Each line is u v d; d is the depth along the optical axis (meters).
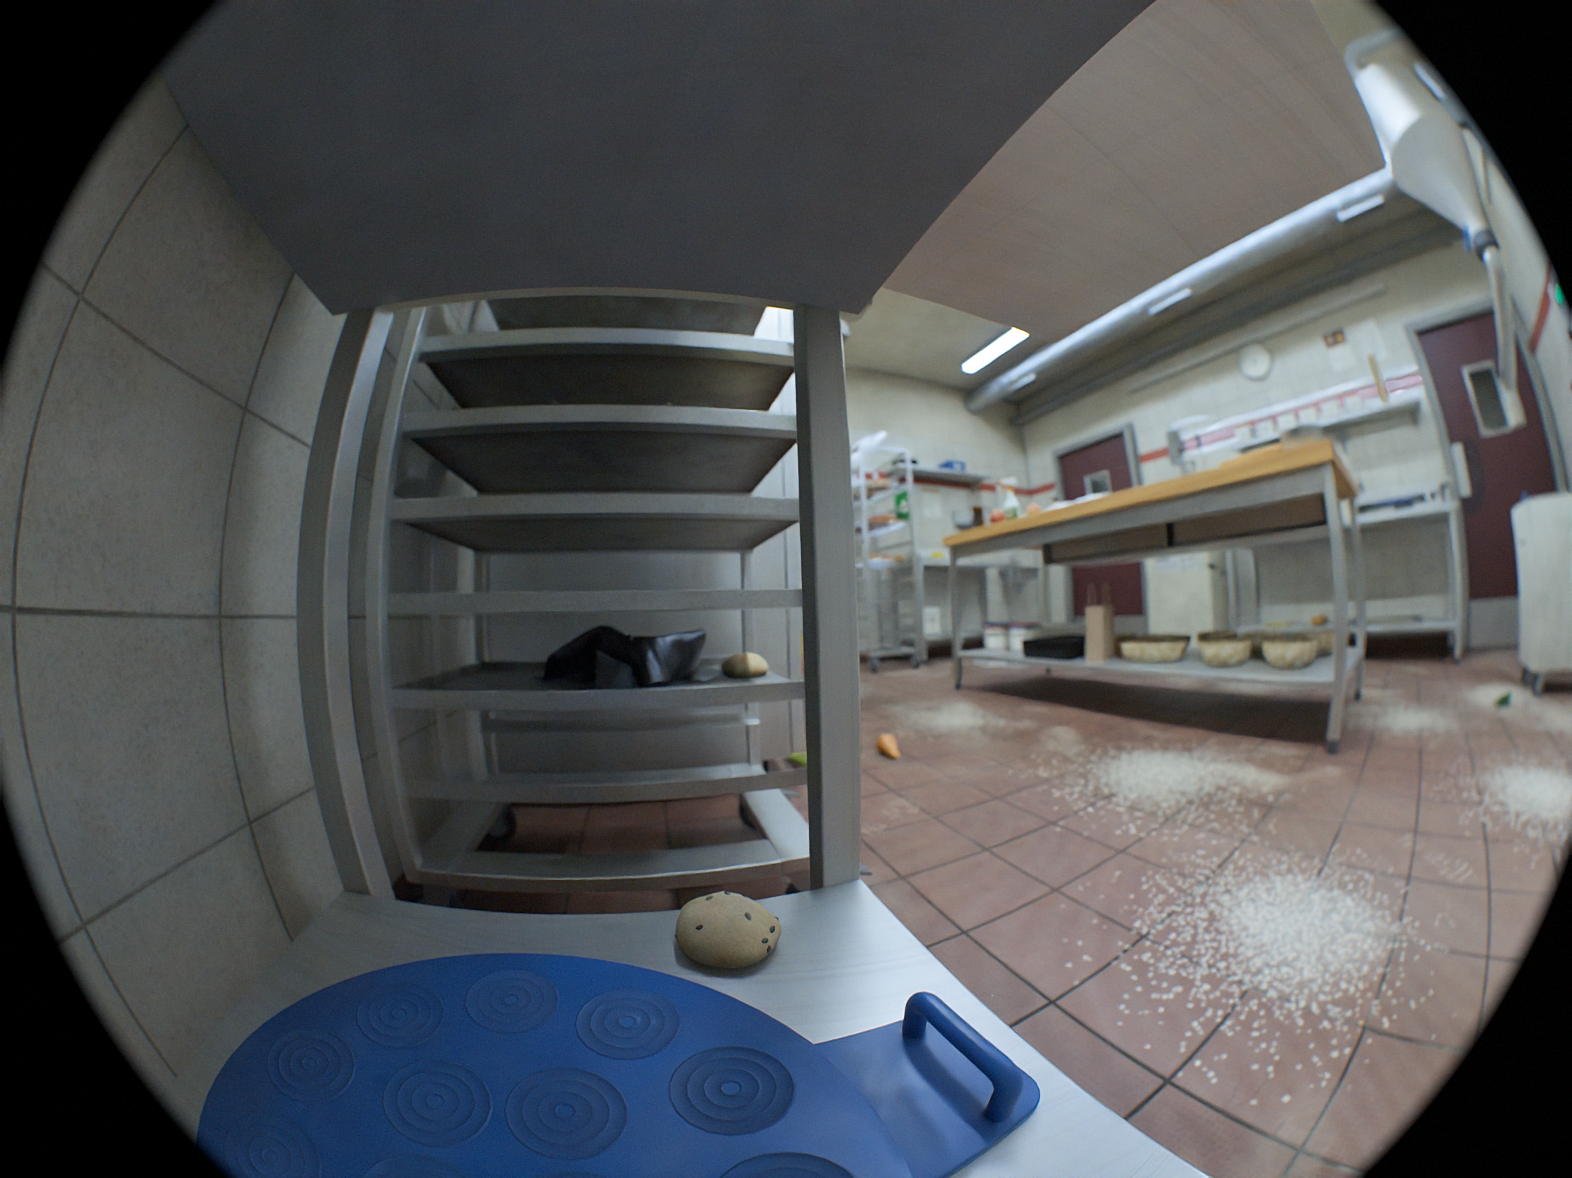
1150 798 0.860
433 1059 0.112
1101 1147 0.071
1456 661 0.642
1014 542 2.167
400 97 0.101
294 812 0.271
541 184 0.220
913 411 4.616
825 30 0.130
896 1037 0.183
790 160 0.234
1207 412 2.778
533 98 0.146
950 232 0.347
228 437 0.201
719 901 0.303
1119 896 0.543
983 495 4.812
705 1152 0.102
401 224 0.205
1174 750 1.117
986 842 0.838
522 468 0.730
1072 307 0.437
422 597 0.487
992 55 0.132
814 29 0.129
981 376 4.517
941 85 0.162
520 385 0.663
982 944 0.520
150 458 0.104
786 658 1.249
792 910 0.347
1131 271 0.347
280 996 0.088
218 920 0.103
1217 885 0.463
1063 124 0.196
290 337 0.260
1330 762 0.647
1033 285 0.410
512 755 1.013
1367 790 0.445
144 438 0.093
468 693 0.499
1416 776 0.346
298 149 0.087
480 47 0.095
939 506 4.612
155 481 0.114
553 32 0.104
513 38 0.099
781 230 0.308
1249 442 2.290
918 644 3.678
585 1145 0.093
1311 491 0.794
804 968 0.268
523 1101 0.109
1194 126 0.145
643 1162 0.090
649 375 0.698
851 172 0.245
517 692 0.520
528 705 0.523
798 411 0.439
